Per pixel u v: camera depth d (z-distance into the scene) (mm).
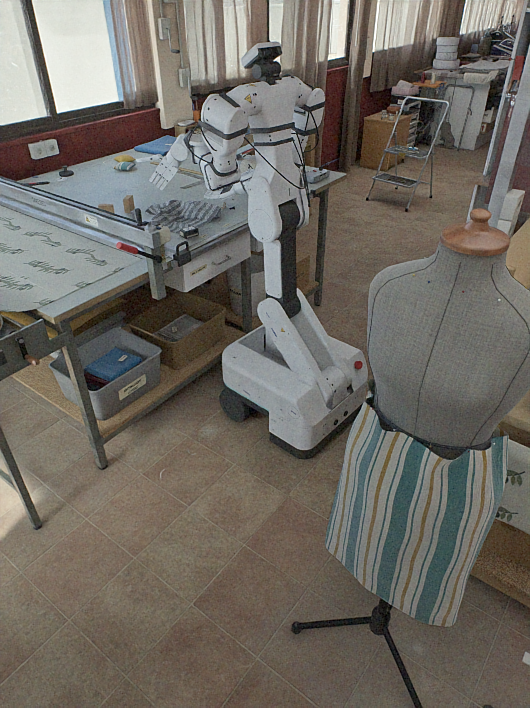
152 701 1613
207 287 3407
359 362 2441
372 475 1168
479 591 1892
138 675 1673
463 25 7426
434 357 937
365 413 1172
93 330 2871
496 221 1798
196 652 1729
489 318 880
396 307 974
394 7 5748
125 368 2458
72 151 3352
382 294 1001
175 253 2163
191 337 2646
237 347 2512
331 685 1644
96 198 2788
